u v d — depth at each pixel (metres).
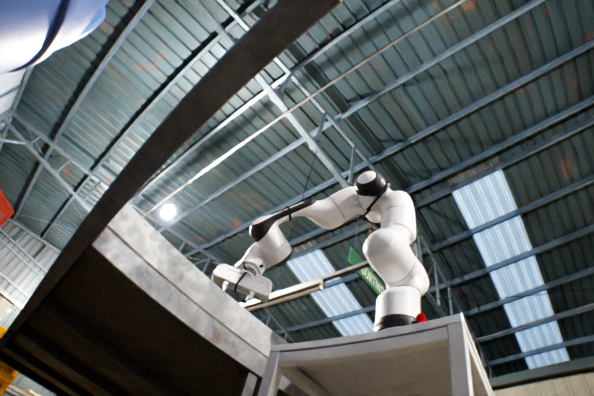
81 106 5.292
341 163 5.774
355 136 5.346
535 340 6.574
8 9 0.293
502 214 5.706
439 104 4.771
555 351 6.517
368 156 5.608
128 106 5.276
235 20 4.053
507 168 5.337
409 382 0.622
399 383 0.631
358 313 7.715
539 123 4.728
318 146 4.120
